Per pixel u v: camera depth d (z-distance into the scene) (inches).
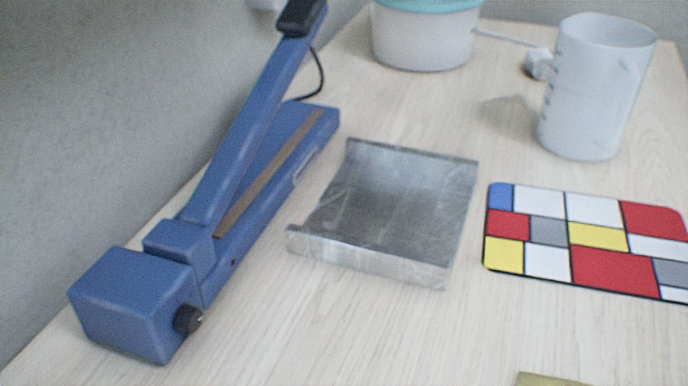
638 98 31.50
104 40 19.73
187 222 17.98
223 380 16.55
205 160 28.16
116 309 15.56
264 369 16.87
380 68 34.65
